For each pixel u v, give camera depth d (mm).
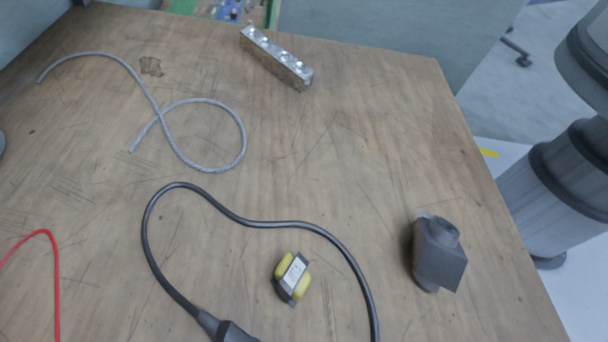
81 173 339
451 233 253
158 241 290
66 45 505
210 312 252
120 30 540
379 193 330
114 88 436
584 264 706
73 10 584
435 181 342
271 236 296
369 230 302
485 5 1061
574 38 540
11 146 362
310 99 429
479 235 301
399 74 471
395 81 460
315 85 450
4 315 247
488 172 352
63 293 259
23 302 254
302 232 299
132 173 341
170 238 292
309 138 380
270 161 356
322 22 1263
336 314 253
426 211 317
